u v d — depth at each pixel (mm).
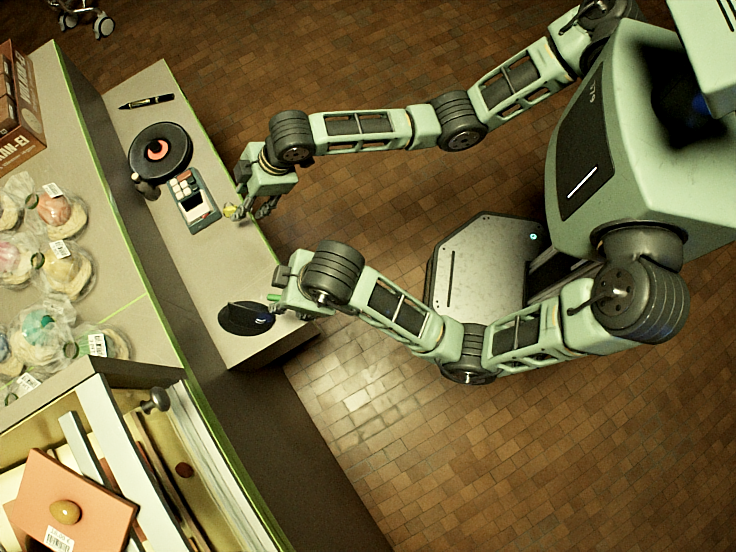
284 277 703
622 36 490
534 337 627
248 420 843
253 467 706
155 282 777
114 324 699
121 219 771
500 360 670
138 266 732
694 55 301
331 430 1566
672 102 432
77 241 738
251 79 1925
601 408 1533
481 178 1763
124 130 1072
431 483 1506
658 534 1399
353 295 622
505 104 726
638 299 452
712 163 444
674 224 457
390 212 1744
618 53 483
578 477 1478
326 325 1654
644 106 464
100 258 728
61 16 2004
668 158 447
